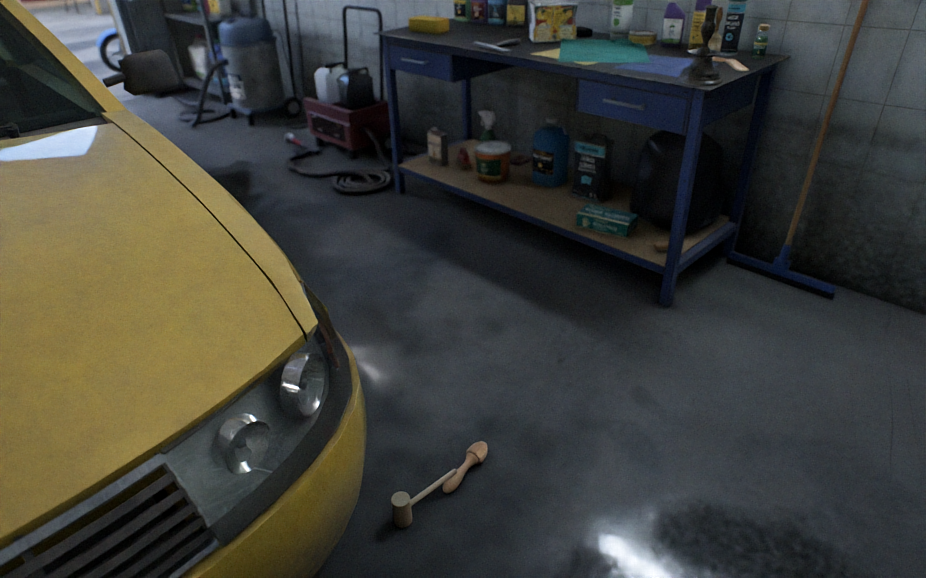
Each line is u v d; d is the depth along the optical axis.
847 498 1.648
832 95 2.230
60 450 0.869
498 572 1.503
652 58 2.365
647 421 1.922
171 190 1.367
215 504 0.949
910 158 2.188
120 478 0.860
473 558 1.539
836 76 2.256
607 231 2.615
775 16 2.326
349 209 3.368
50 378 0.946
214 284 1.161
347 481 1.151
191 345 1.044
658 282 2.616
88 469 0.854
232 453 0.979
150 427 0.915
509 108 3.503
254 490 0.997
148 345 1.025
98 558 1.008
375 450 1.861
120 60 1.892
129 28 5.408
